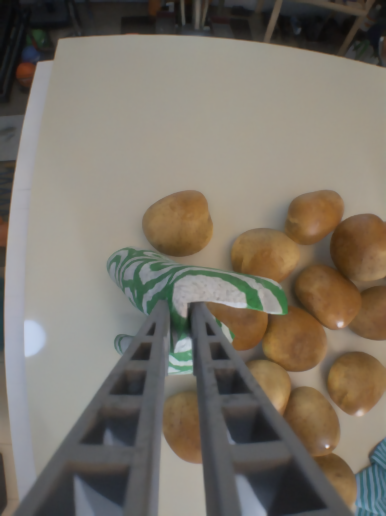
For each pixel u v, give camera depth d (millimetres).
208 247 332
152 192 334
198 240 284
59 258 310
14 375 286
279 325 276
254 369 262
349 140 384
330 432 237
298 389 277
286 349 267
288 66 393
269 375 254
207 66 374
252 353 320
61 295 304
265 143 364
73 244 314
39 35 1212
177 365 122
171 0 1324
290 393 283
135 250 244
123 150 338
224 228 338
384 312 286
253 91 376
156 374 57
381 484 288
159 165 341
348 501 226
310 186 362
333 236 305
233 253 299
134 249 252
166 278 124
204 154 350
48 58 1335
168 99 357
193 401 259
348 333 338
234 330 264
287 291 336
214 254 332
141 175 336
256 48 392
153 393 51
